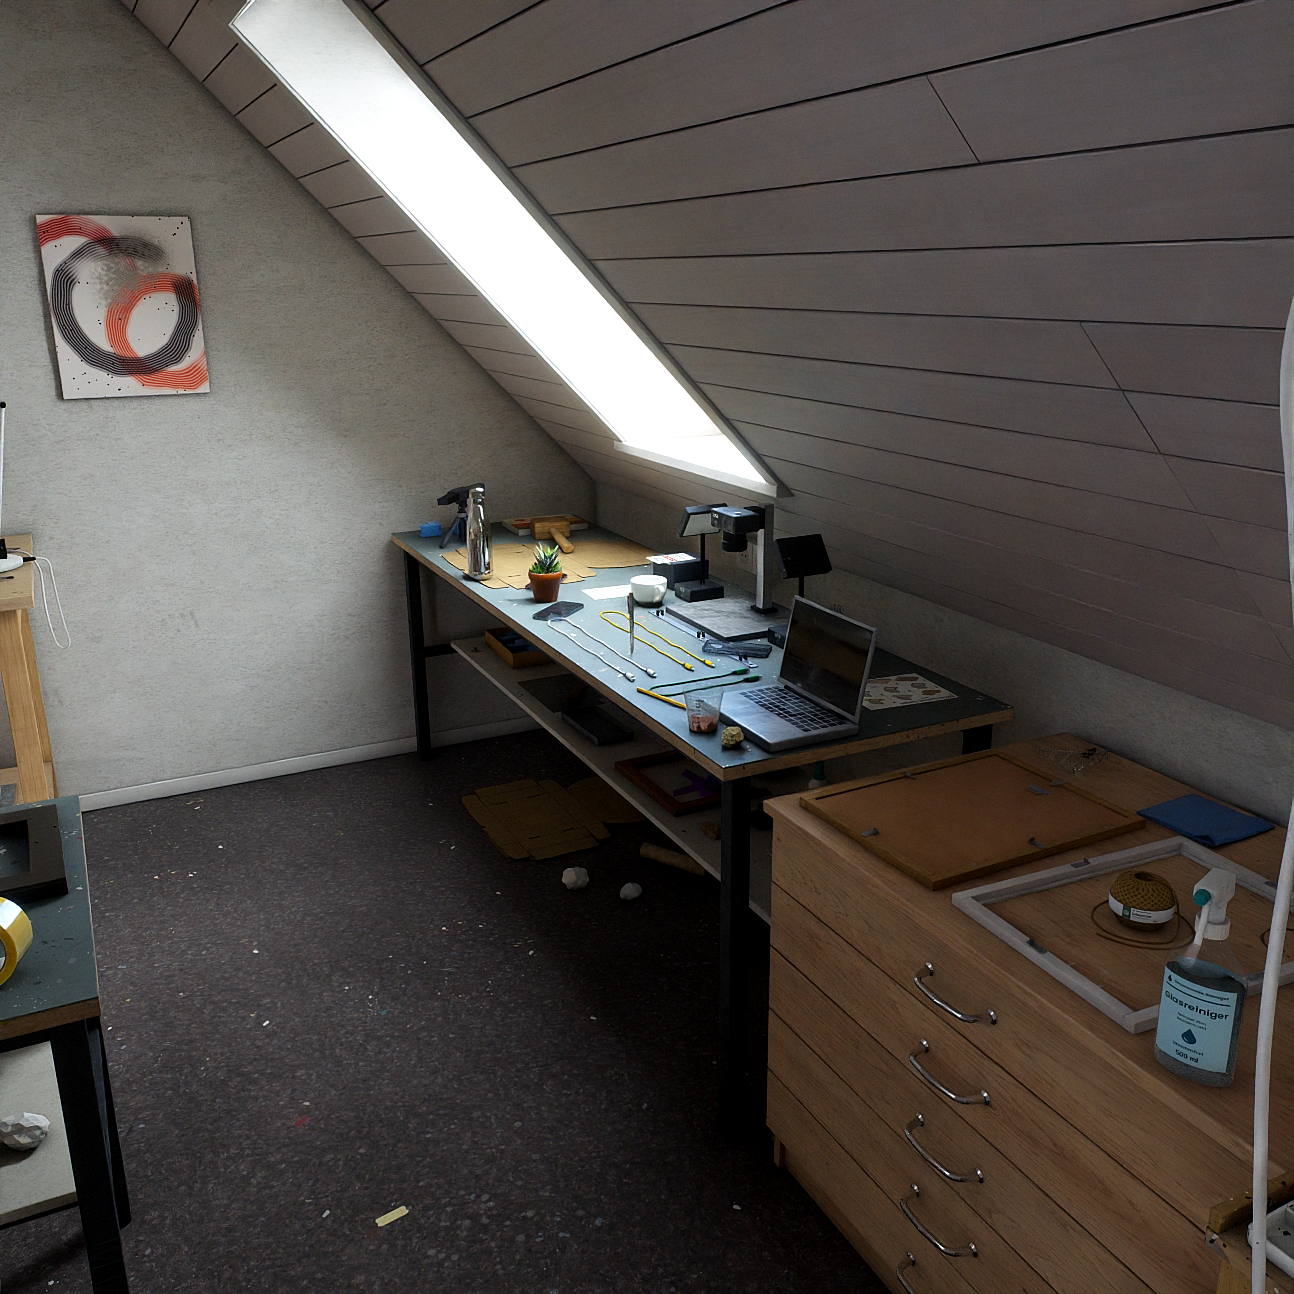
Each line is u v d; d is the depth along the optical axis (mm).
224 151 3505
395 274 3745
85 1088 1493
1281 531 1465
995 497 1969
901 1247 1888
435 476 4032
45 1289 2027
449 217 3049
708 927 3097
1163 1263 1393
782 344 2056
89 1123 1507
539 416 4022
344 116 2881
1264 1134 553
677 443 3387
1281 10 888
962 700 2376
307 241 3666
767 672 2554
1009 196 1287
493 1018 2732
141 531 3673
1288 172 1005
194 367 3599
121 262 3445
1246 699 1946
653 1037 2658
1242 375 1267
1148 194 1139
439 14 1916
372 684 4125
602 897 3251
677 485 3463
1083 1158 1488
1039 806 1995
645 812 2798
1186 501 1559
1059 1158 1527
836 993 1956
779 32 1331
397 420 3927
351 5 2109
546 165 2127
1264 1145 554
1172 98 1025
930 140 1302
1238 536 1542
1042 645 2401
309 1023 2724
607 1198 2202
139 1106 2463
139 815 3782
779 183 1605
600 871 3391
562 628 2885
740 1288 2006
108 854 3531
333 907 3218
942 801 2017
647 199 1946
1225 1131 1270
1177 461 1493
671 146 1734
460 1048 2629
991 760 2182
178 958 2990
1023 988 1524
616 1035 2666
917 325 1667
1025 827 1921
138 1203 2208
